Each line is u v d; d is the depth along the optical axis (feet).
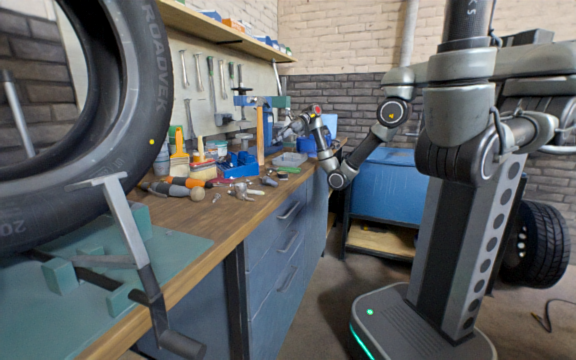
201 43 4.384
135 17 1.607
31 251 1.466
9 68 2.262
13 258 1.531
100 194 1.497
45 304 1.191
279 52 5.827
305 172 3.570
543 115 1.630
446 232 3.177
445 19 1.035
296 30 7.073
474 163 1.112
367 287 5.386
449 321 3.273
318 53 7.020
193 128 4.447
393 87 2.913
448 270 3.207
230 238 1.859
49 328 1.066
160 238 1.768
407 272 5.874
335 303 4.951
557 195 5.906
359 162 3.523
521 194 4.502
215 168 3.172
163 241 1.731
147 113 1.759
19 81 2.348
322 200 5.230
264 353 3.027
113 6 1.533
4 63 2.228
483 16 0.956
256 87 6.374
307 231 4.327
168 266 1.471
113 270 1.432
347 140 7.396
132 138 1.692
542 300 5.076
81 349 0.994
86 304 1.193
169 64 1.859
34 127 2.478
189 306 2.871
